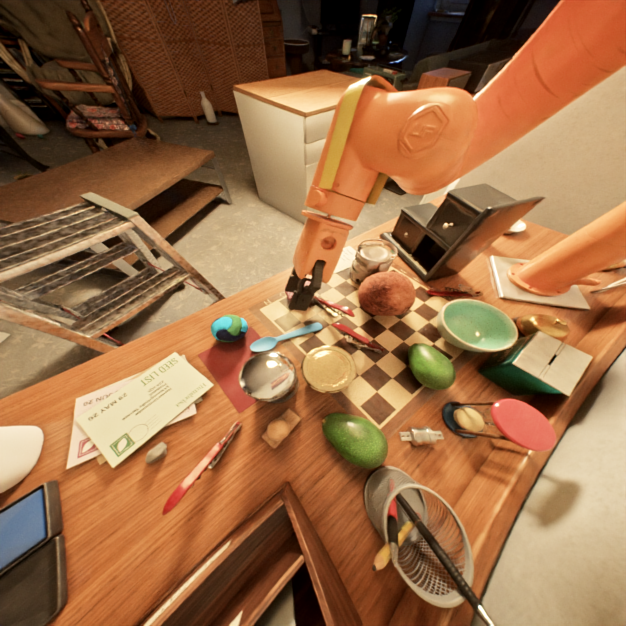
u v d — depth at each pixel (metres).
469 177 0.934
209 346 0.451
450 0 3.630
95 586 0.286
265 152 1.581
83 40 1.404
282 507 0.311
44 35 2.190
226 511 0.314
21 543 0.295
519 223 0.700
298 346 0.456
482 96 0.253
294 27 3.325
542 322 0.449
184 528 0.306
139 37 2.485
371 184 0.270
